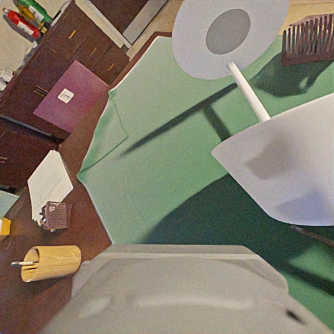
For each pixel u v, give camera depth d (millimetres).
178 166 429
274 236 278
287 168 149
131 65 764
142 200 452
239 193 330
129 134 587
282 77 367
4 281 683
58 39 1918
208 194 362
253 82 400
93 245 490
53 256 450
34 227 709
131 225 442
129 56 2605
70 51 2027
